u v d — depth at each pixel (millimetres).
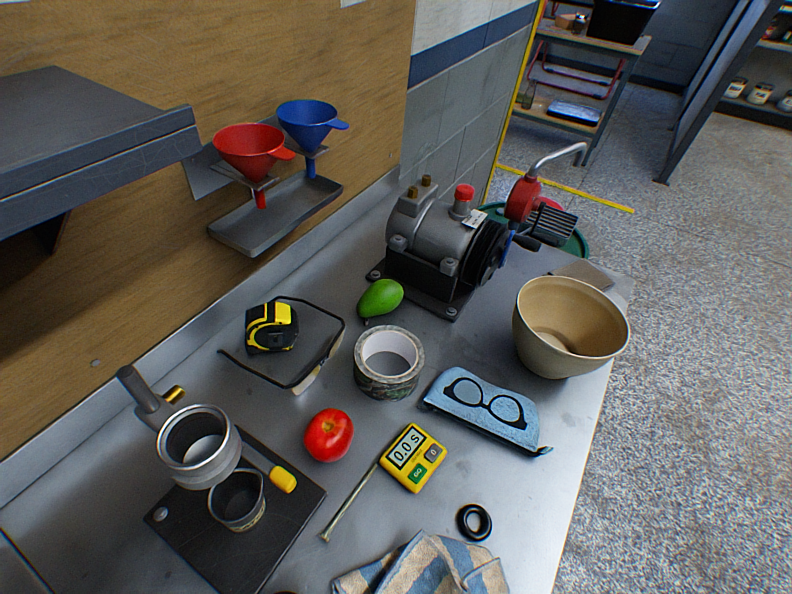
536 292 648
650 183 2962
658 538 1299
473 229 649
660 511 1358
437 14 856
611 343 593
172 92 415
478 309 717
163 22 379
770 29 3625
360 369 551
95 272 429
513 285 767
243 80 482
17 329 387
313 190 627
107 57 353
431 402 560
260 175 462
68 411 473
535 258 829
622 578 1215
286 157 424
